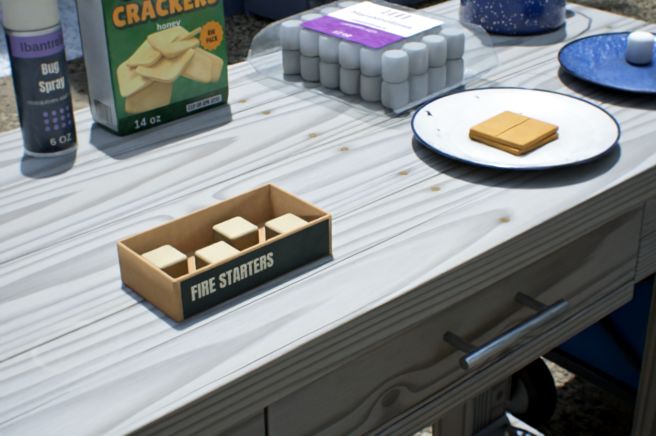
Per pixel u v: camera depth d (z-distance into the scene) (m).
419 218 0.894
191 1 1.056
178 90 1.084
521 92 1.105
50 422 0.662
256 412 0.790
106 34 1.008
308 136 1.053
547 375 1.939
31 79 0.980
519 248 0.876
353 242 0.860
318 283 0.804
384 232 0.874
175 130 1.073
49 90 0.989
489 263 0.854
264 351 0.726
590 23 1.359
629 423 2.042
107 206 0.925
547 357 1.828
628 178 0.958
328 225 0.828
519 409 1.996
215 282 0.768
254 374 0.711
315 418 0.840
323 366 0.758
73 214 0.913
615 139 0.990
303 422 0.832
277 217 0.885
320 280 0.808
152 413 0.668
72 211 0.918
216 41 1.095
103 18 1.002
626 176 0.959
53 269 0.830
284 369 0.730
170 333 0.748
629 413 2.069
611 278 1.089
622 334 1.693
